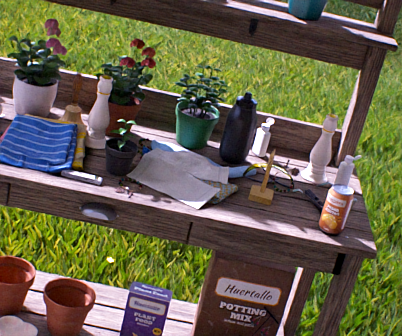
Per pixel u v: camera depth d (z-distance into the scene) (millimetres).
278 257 2293
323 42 2538
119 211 2252
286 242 2272
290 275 2555
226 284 2567
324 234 2260
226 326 2629
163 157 2425
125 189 2246
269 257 2294
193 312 2880
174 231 2270
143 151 2416
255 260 2550
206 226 2261
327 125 2457
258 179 2460
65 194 2195
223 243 2281
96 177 2241
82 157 2312
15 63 2605
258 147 2584
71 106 2474
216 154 2544
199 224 2260
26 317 2666
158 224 2263
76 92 2452
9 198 2250
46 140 2334
